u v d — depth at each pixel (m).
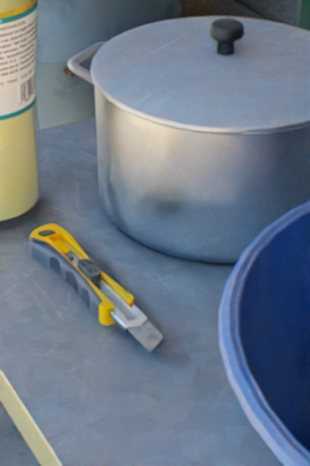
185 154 0.843
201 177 0.848
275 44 0.918
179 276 0.880
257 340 0.651
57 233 0.910
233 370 0.589
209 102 0.836
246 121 0.821
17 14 0.858
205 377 0.775
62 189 1.002
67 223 0.953
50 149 1.068
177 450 0.715
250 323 0.648
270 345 0.671
